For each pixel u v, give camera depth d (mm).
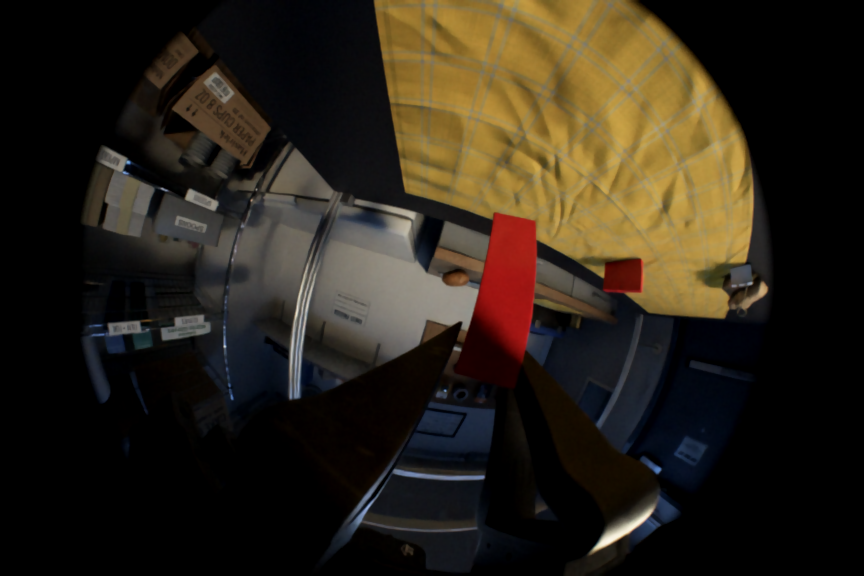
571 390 715
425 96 91
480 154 148
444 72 64
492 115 94
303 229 922
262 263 874
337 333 1092
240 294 707
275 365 1048
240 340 712
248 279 765
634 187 67
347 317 1096
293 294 1096
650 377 230
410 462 953
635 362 358
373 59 54
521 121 88
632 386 313
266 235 845
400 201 333
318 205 460
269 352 1047
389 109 111
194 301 253
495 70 51
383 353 1095
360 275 1121
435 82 75
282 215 607
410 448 1041
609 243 169
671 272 90
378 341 1099
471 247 534
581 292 539
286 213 545
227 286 332
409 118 121
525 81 51
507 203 221
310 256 333
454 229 536
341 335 1092
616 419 298
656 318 305
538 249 330
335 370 833
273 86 53
